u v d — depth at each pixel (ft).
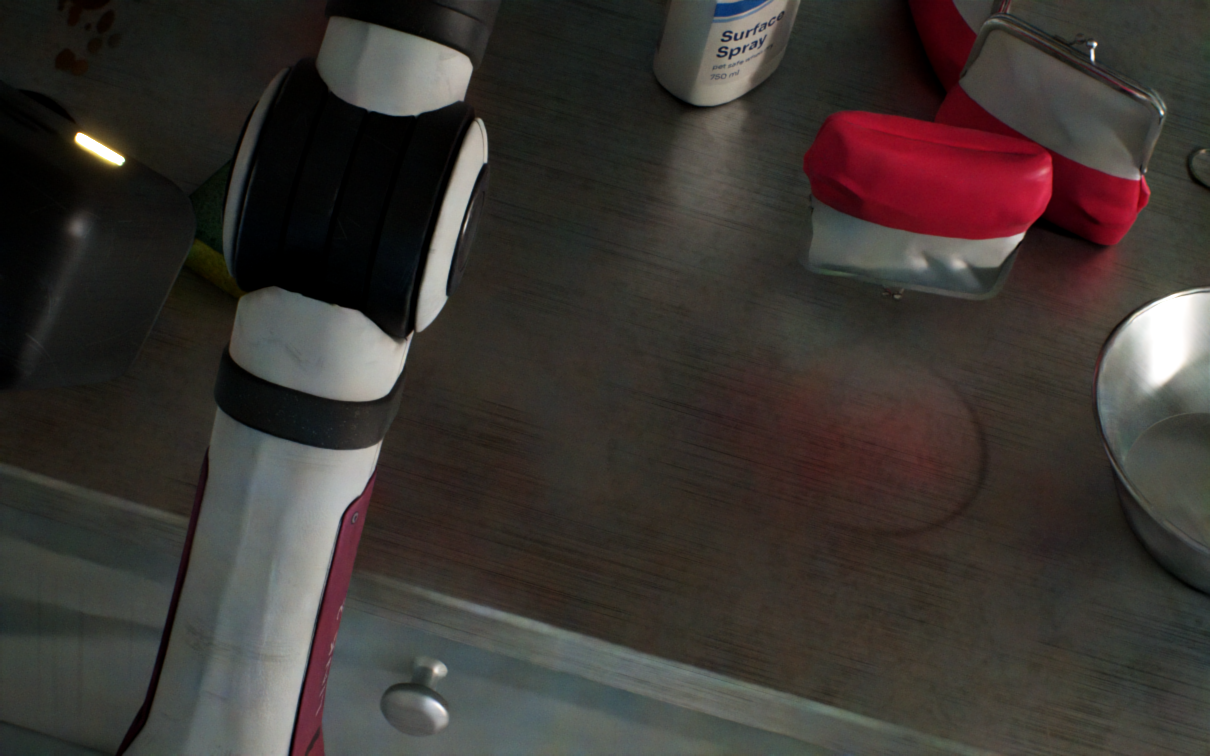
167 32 4.557
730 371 4.307
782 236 4.512
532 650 3.981
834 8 4.890
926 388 4.358
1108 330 4.510
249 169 2.545
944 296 4.492
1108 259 4.615
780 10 4.574
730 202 4.539
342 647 4.214
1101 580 4.176
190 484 3.985
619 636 3.953
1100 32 4.981
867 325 4.421
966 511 4.214
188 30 4.569
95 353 1.907
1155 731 4.014
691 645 3.965
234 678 2.713
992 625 4.085
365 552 3.966
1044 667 4.052
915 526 4.178
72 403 4.039
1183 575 4.162
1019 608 4.114
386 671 4.237
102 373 1.944
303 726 2.770
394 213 2.528
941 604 4.093
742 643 3.984
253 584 2.680
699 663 3.948
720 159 4.598
